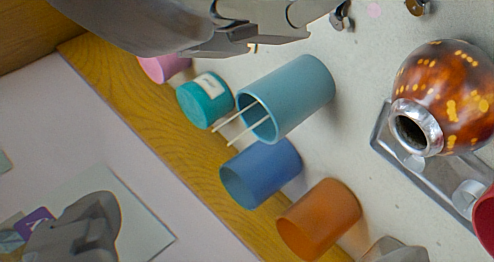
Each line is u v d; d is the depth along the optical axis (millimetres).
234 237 774
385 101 534
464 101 396
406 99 403
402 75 419
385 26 507
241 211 783
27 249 197
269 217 789
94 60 878
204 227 771
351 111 607
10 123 787
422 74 405
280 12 300
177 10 254
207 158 822
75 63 864
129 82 870
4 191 722
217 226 778
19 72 845
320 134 671
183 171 797
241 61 704
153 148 808
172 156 808
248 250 768
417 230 643
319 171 719
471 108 398
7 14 772
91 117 831
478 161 511
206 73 764
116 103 839
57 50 878
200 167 809
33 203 719
